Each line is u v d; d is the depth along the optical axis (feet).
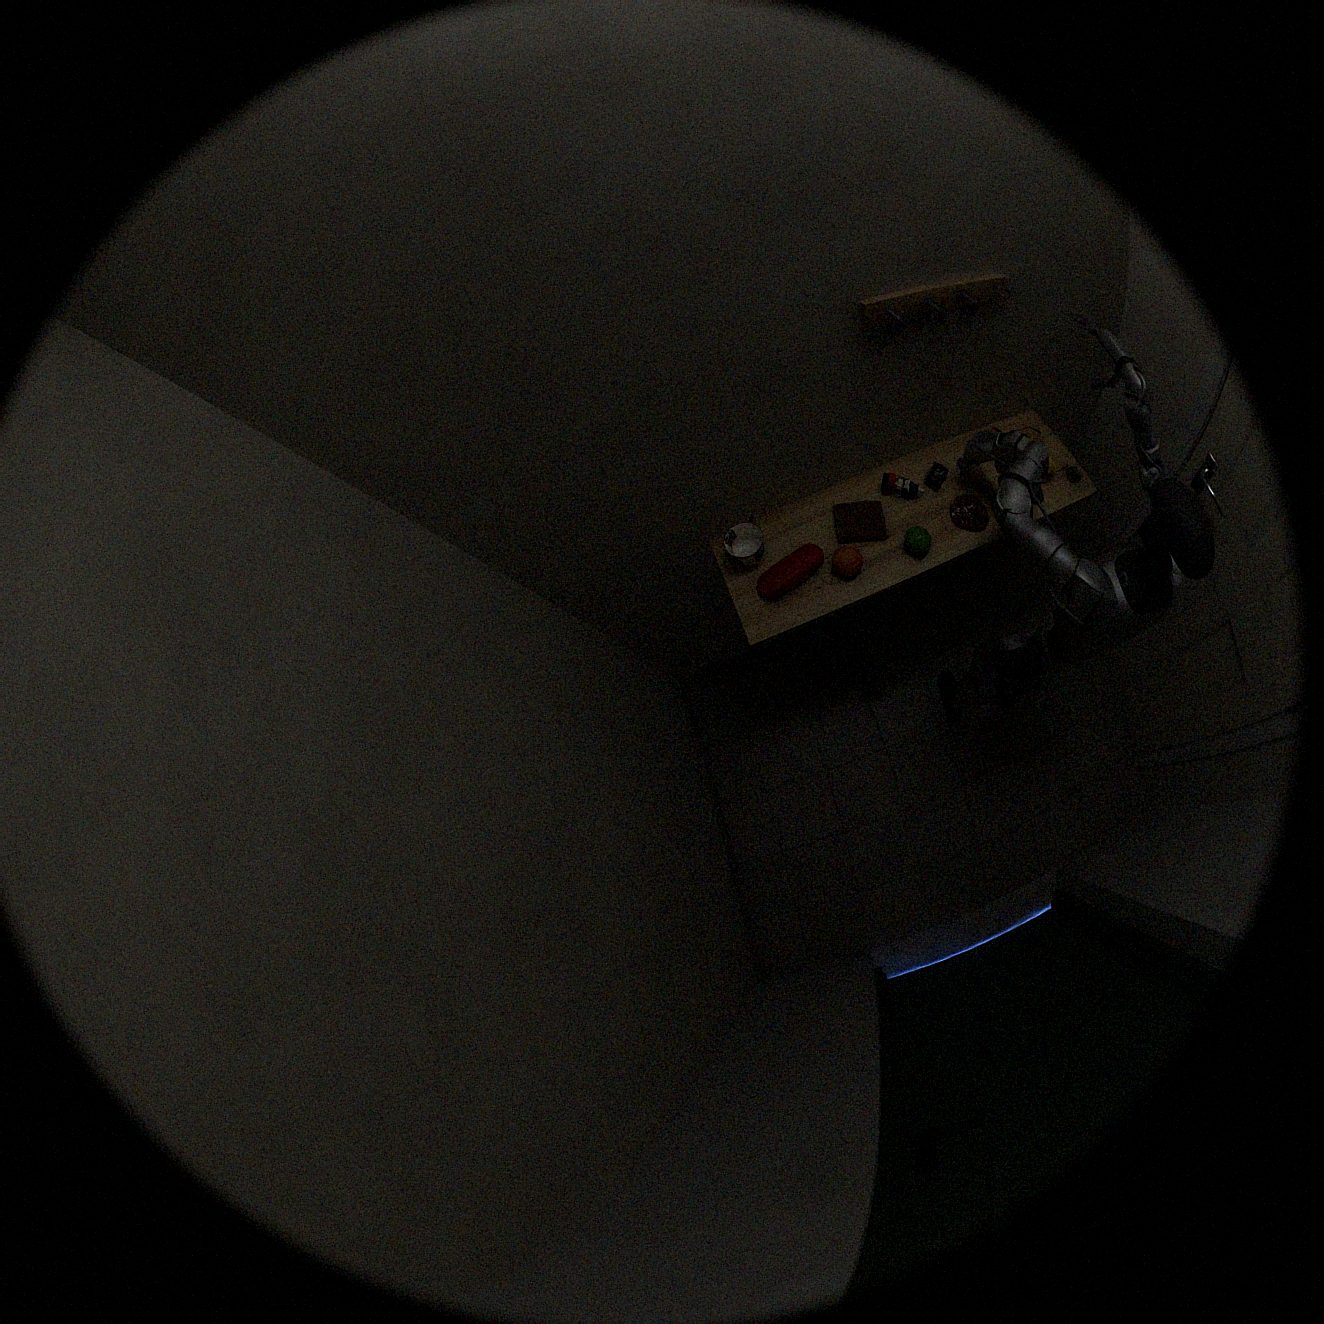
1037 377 1.667
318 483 1.647
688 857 3.912
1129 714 2.685
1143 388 0.595
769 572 2.733
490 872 1.832
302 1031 0.702
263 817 1.002
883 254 1.116
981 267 1.004
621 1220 0.750
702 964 3.238
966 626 4.359
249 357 0.968
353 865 1.243
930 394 1.980
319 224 0.624
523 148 0.641
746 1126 1.532
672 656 5.096
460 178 0.696
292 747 1.211
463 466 2.021
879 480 2.600
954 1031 1.950
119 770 0.551
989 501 2.147
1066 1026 0.974
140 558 0.740
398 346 1.291
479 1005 1.371
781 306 1.462
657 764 4.130
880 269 1.203
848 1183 0.668
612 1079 1.684
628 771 3.534
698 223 1.056
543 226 0.990
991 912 3.253
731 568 3.003
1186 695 1.504
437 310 1.207
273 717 1.177
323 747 1.336
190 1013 0.395
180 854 0.663
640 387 1.836
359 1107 0.648
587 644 3.777
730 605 4.224
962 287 1.146
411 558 2.157
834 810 4.671
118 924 0.334
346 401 1.422
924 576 4.566
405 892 1.386
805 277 1.302
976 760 3.936
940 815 4.000
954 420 2.194
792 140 0.622
